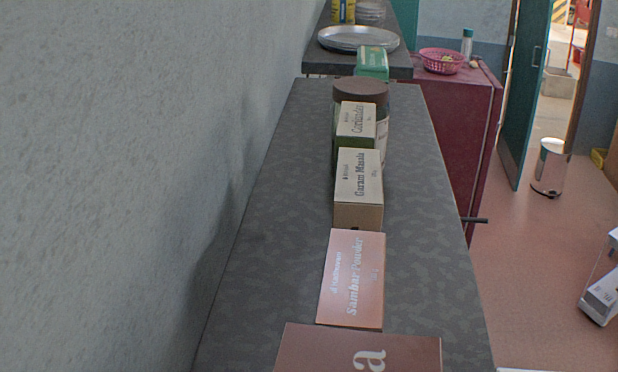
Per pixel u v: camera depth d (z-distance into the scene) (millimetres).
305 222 511
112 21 197
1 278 132
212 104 377
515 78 3729
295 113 759
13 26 127
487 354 356
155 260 275
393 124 730
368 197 329
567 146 3508
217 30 369
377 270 265
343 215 329
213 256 408
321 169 608
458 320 390
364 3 1273
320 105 789
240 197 505
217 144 401
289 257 462
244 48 471
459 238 489
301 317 395
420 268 449
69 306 177
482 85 2354
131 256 240
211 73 366
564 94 5638
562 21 9853
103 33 191
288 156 636
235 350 362
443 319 392
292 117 745
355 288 253
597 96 3924
